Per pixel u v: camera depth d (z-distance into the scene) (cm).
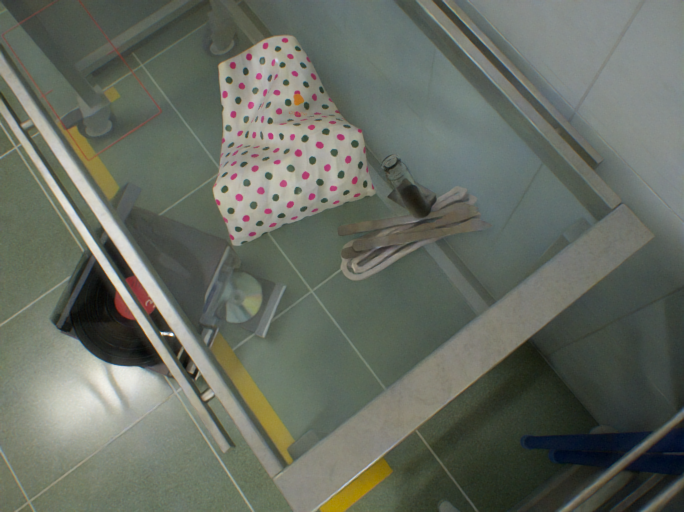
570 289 66.3
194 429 147.5
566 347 132.8
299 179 64.7
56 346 154.1
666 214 76.0
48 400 150.6
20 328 155.7
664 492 62.0
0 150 169.5
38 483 145.4
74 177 72.0
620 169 78.2
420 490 142.0
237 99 71.5
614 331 108.2
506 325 65.5
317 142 64.6
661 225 78.2
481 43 76.9
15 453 147.4
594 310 109.8
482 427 145.3
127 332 137.3
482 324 65.6
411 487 142.3
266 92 71.1
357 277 66.0
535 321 65.5
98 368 152.3
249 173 64.5
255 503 142.5
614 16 63.3
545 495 123.7
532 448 130.9
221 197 64.3
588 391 138.0
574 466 124.9
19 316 156.5
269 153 66.2
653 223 79.3
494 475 142.4
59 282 158.6
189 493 143.6
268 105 68.2
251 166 64.8
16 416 149.8
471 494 141.4
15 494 144.9
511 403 146.6
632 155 74.5
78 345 154.0
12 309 157.1
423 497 141.6
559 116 73.5
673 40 58.9
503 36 82.1
